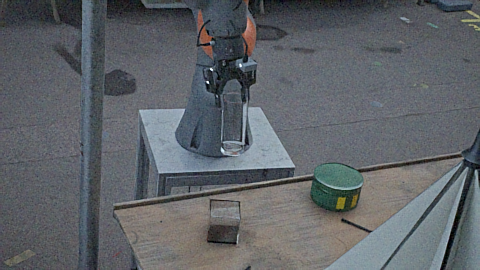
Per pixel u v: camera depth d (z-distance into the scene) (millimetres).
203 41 2130
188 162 2240
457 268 1194
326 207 2070
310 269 1843
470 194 1145
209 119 2256
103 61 1605
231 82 2247
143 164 2560
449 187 1172
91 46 1570
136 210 1969
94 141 1686
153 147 2291
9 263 2746
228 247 1880
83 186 1746
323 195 2060
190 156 2271
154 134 2359
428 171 2317
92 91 1623
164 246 1855
